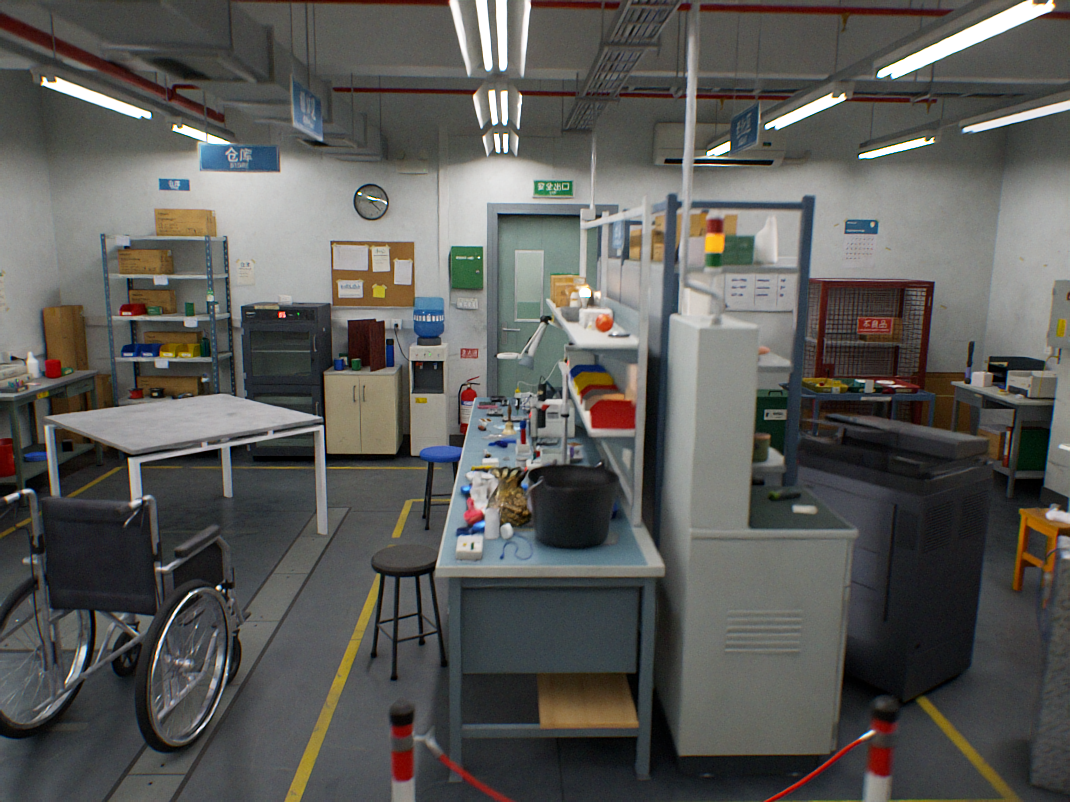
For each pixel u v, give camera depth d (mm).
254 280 7289
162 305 7125
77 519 2953
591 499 2826
